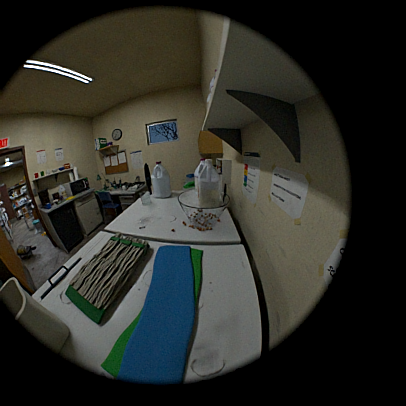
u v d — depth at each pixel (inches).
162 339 4.04
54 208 51.88
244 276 8.79
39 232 79.71
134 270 12.72
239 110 10.88
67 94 40.03
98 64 26.41
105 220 104.54
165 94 70.47
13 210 97.47
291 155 7.05
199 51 23.60
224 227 18.68
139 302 8.32
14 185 101.37
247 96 6.08
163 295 8.66
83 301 6.80
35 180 49.97
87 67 25.27
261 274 11.23
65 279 9.58
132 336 4.22
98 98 62.47
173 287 9.50
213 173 24.69
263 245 13.35
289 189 8.19
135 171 103.79
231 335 3.06
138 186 90.46
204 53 20.49
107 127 95.14
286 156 8.06
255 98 5.81
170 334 4.48
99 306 6.44
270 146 11.29
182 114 74.26
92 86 44.40
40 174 53.89
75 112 69.38
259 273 11.94
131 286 10.34
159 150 90.56
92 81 39.23
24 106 20.58
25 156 38.90
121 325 5.49
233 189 33.44
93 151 107.70
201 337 3.88
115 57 25.21
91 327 4.43
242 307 5.41
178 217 24.75
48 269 40.01
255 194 18.30
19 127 26.65
